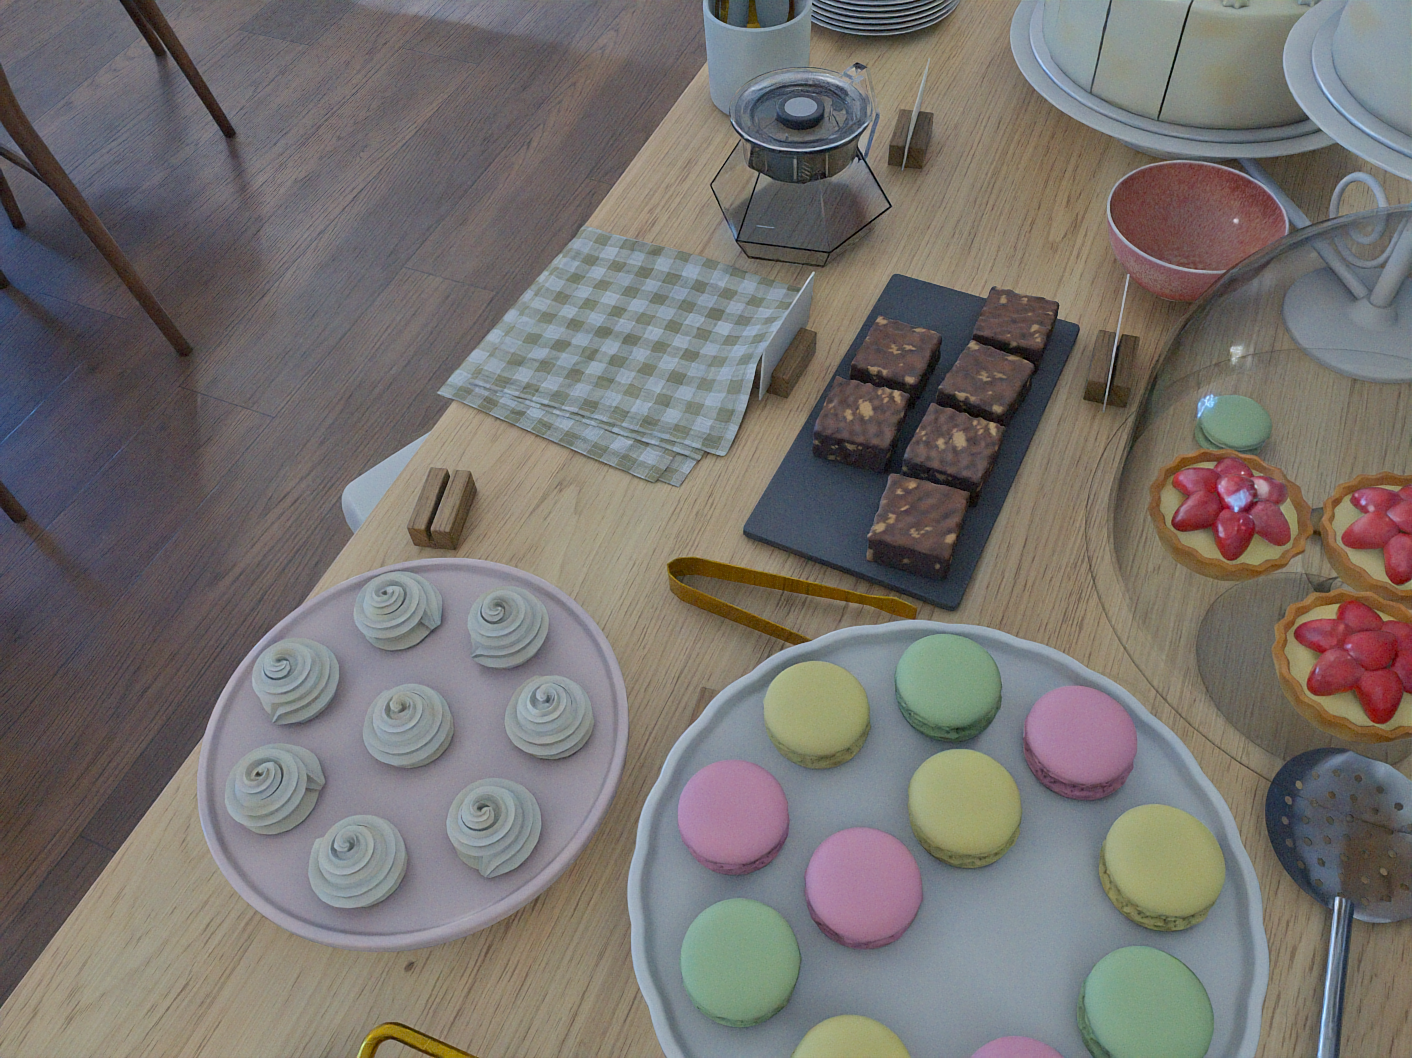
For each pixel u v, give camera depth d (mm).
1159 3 828
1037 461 782
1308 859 610
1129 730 475
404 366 1957
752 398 828
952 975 444
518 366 851
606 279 902
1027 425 789
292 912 582
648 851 473
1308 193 930
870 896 438
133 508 1802
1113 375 806
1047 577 727
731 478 786
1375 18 650
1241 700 672
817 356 849
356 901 571
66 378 1977
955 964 446
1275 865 615
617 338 863
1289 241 898
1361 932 593
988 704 486
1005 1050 405
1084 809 480
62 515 1800
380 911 581
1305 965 584
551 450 807
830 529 746
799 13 1002
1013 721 505
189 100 2449
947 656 497
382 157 2302
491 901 581
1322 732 658
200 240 2176
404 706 617
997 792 461
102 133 2393
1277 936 593
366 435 1869
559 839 599
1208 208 874
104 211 2241
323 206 2219
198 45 2574
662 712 684
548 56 2485
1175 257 879
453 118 2368
